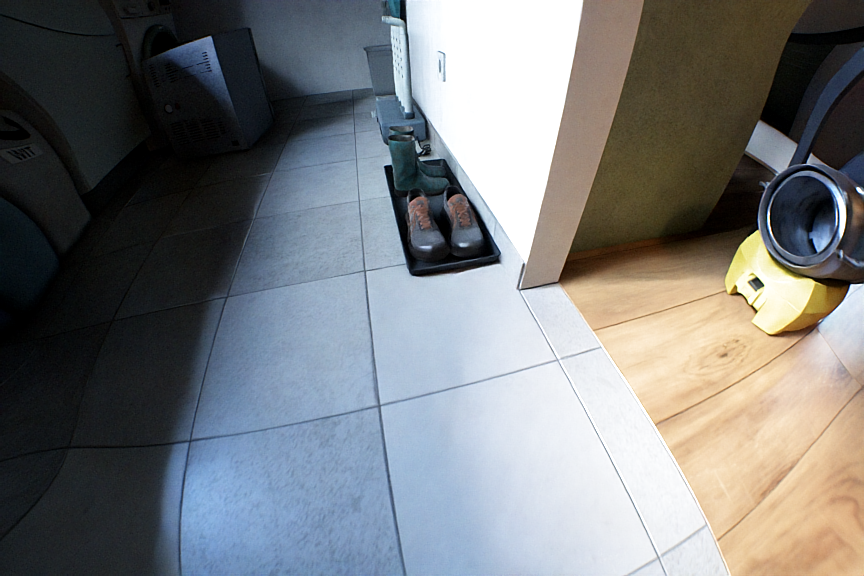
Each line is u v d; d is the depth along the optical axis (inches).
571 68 13.81
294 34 65.58
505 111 21.68
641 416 17.98
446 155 40.36
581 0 11.57
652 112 20.02
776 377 19.08
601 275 27.08
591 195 24.43
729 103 20.63
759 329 22.45
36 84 23.18
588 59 13.62
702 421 17.42
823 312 18.70
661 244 30.55
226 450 16.27
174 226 33.10
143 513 12.74
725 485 14.43
